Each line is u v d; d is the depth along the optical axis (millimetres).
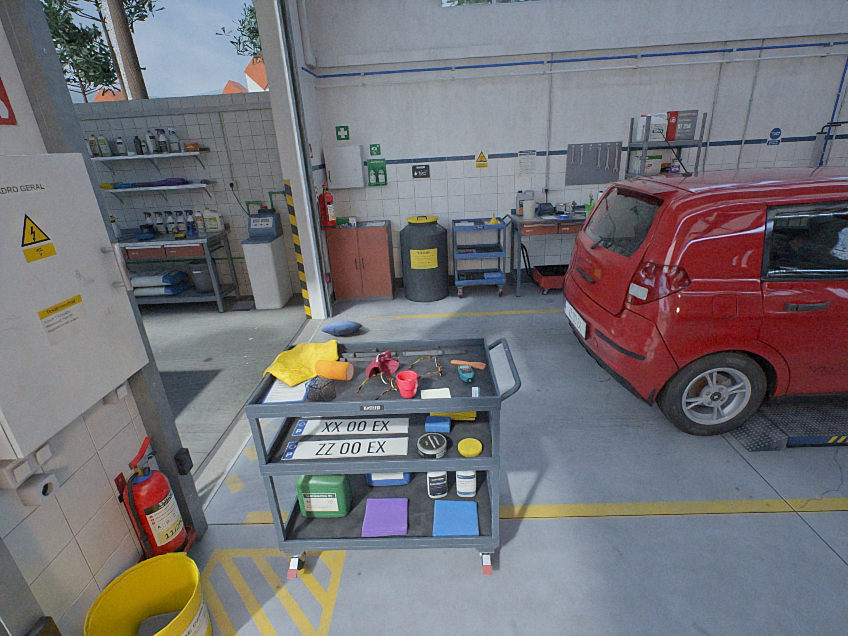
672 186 2614
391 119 4914
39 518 1383
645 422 2798
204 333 4594
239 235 5447
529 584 1829
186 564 1684
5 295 1152
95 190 1569
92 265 1443
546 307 4760
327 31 4611
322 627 1710
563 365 3545
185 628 1504
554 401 3074
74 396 1352
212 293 5195
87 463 1575
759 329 2333
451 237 5397
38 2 1372
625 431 2725
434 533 1875
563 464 2482
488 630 1666
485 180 5137
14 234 1182
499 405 1573
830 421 2548
